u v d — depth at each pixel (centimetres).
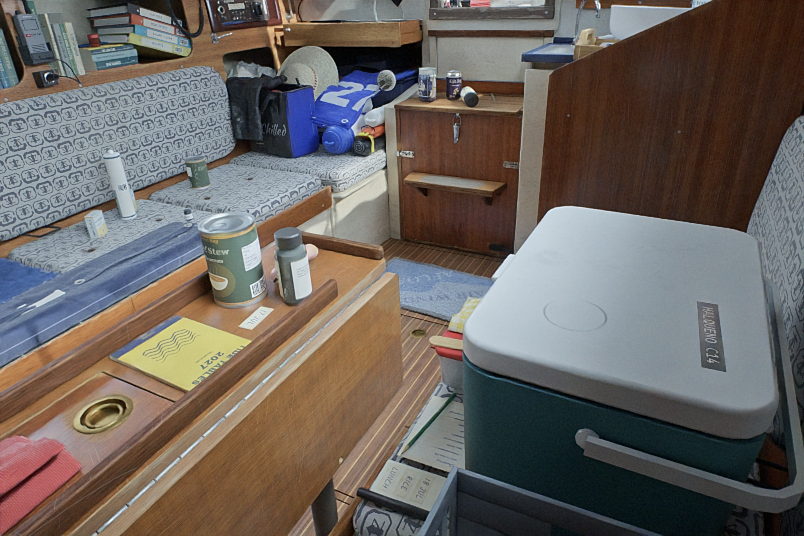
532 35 223.1
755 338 50.3
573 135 142.4
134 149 189.8
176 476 49.5
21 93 163.7
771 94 118.6
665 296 57.7
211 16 223.7
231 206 185.3
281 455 63.8
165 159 202.4
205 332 66.2
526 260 66.3
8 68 164.1
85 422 53.6
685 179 134.4
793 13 110.7
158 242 156.0
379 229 250.6
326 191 212.4
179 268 153.9
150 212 182.0
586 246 69.2
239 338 64.8
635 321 53.7
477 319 55.1
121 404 56.6
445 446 83.9
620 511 52.3
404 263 233.6
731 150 127.0
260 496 61.5
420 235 251.7
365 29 235.0
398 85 249.9
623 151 138.4
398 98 238.8
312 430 69.2
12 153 155.2
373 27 232.9
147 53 219.7
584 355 49.1
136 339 65.4
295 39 253.1
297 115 225.4
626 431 47.7
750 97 120.6
